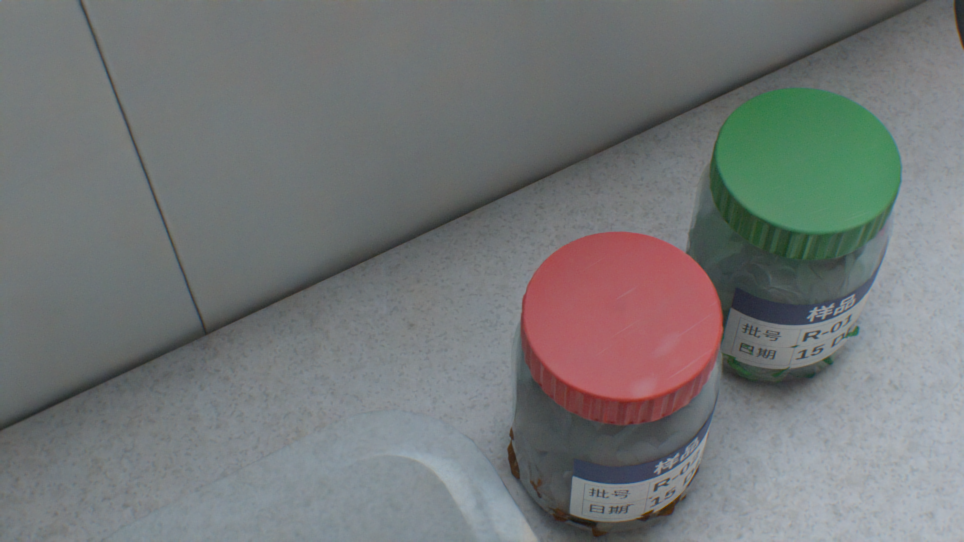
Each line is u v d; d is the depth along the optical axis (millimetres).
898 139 578
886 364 519
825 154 451
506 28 488
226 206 483
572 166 572
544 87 527
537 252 549
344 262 548
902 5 621
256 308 541
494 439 504
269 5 420
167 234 480
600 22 514
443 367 521
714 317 417
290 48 439
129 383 519
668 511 477
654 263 428
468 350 525
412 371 520
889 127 582
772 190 443
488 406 512
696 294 422
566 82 532
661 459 434
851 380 516
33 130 409
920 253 547
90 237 459
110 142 429
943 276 541
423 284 542
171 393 517
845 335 499
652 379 406
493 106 520
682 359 410
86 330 496
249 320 534
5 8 370
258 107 452
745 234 450
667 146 577
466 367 521
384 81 475
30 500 494
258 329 531
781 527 484
